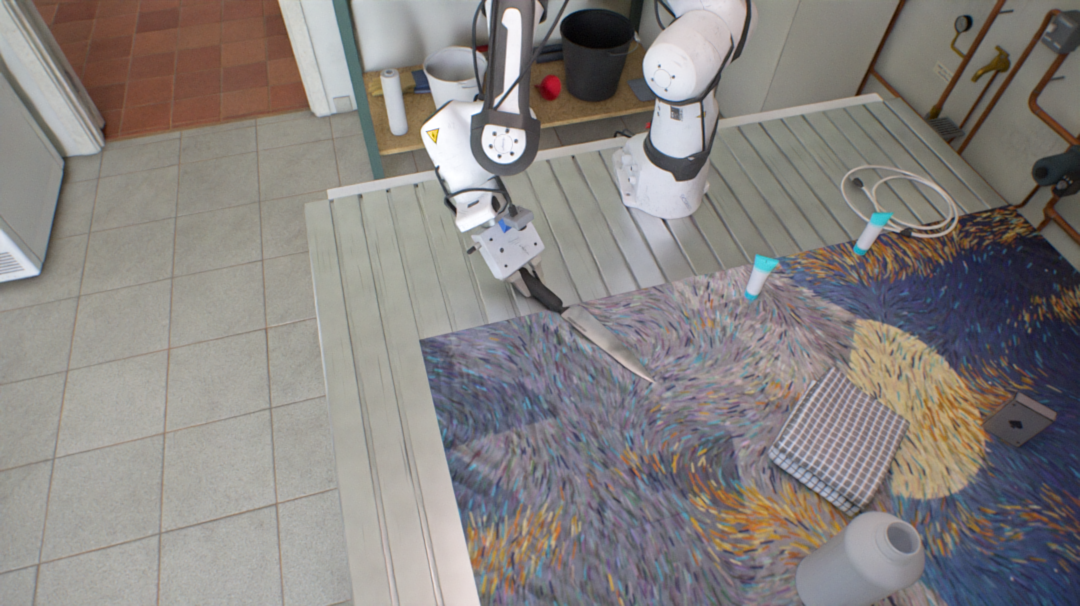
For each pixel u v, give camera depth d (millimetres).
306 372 1992
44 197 2276
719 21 991
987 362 1086
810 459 902
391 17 2505
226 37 3087
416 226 1236
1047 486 955
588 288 1158
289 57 3001
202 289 2173
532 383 1037
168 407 1906
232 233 2328
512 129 907
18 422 1860
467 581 855
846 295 1165
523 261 1105
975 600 855
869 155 1404
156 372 1976
